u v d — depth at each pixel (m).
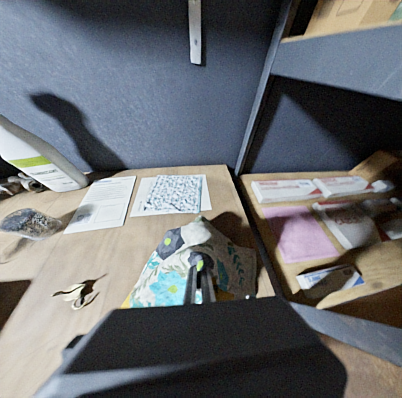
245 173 0.519
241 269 0.215
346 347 0.749
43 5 0.153
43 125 0.268
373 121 0.381
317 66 0.138
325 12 0.154
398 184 0.521
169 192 0.347
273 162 0.485
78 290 0.190
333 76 0.124
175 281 0.144
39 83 0.213
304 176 0.509
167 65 0.224
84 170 0.388
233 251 0.219
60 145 0.312
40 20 0.162
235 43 0.211
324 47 0.128
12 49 0.177
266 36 0.208
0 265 0.210
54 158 0.266
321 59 0.132
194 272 0.102
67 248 0.239
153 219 0.294
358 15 0.123
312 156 0.484
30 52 0.183
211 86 0.260
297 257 0.291
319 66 0.136
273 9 0.184
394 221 0.323
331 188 0.426
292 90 0.285
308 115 0.341
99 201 0.316
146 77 0.233
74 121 0.273
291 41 0.167
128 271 0.221
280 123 0.352
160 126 0.316
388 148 0.500
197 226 0.212
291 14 0.180
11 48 0.176
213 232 0.220
